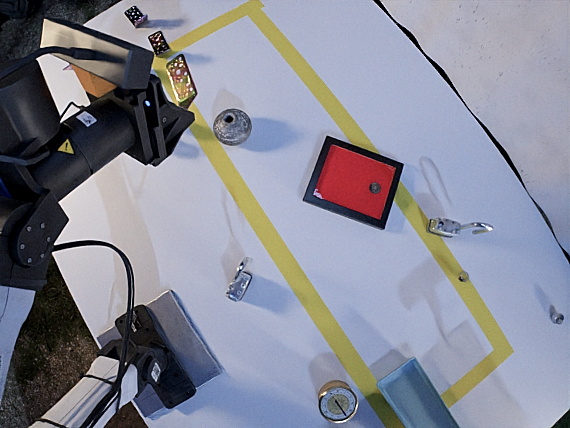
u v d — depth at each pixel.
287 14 0.687
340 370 0.558
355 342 0.567
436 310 0.577
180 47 0.670
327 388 0.528
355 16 0.688
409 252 0.596
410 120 0.642
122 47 0.201
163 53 0.636
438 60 0.657
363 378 0.555
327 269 0.590
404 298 0.581
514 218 0.608
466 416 0.539
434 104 0.650
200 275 0.586
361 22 0.685
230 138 0.583
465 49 0.571
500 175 0.624
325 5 0.693
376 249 0.597
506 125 0.587
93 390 0.332
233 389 0.551
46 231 0.208
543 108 0.482
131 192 0.613
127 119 0.278
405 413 0.538
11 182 0.199
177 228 0.601
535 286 0.584
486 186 0.619
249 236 0.600
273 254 0.594
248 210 0.608
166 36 0.677
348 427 0.539
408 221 0.606
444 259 0.593
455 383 0.552
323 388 0.540
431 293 0.582
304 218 0.606
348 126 0.638
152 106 0.287
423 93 0.654
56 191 0.235
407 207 0.611
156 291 0.580
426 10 0.598
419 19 0.632
